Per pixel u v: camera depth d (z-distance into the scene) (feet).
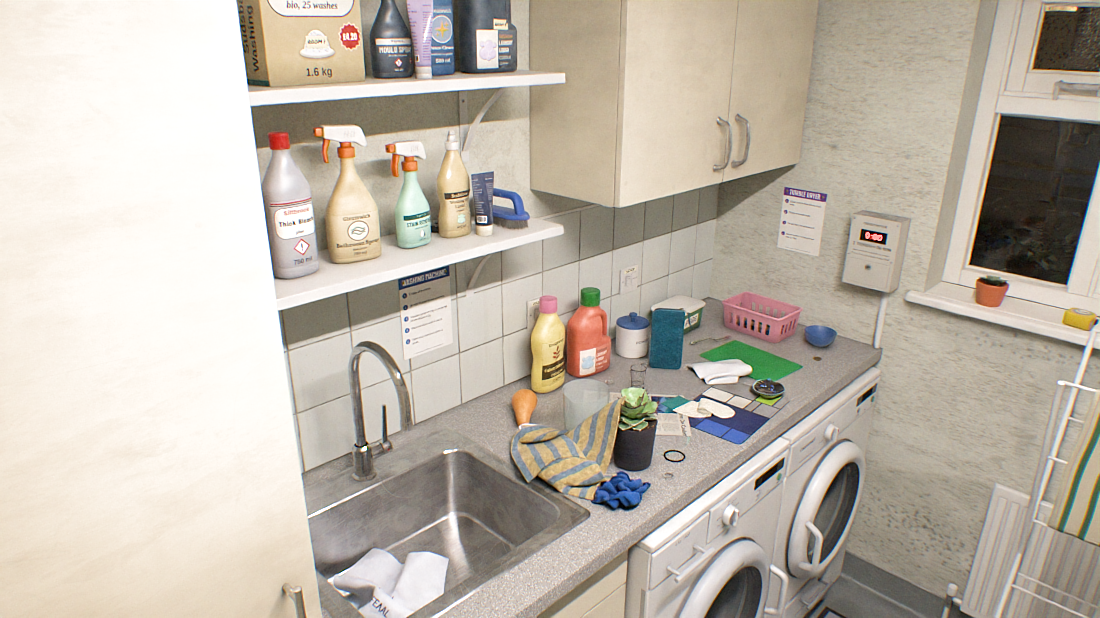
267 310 2.797
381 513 5.391
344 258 4.745
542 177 6.213
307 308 5.111
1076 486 4.960
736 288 8.735
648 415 5.510
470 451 5.728
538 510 5.239
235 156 2.557
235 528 2.942
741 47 6.324
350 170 4.630
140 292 2.448
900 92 6.867
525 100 6.066
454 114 5.589
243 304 2.722
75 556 2.515
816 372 7.086
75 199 2.238
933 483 7.609
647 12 5.331
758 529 6.321
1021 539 5.880
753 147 6.906
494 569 4.485
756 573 6.274
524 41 5.892
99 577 2.594
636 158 5.685
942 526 7.655
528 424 5.893
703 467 5.552
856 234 7.273
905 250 7.212
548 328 6.460
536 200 6.466
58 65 2.115
